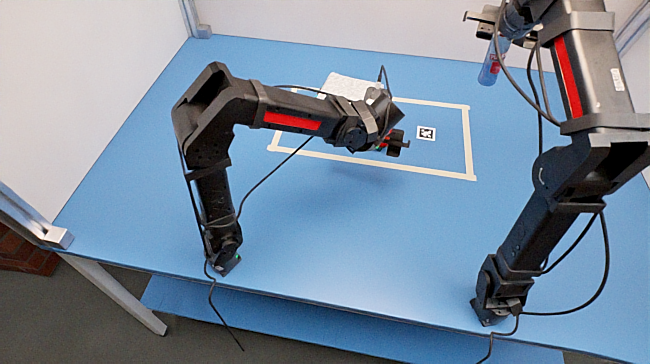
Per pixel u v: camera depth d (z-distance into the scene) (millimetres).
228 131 476
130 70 1037
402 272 768
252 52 1263
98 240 812
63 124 831
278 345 1384
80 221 842
